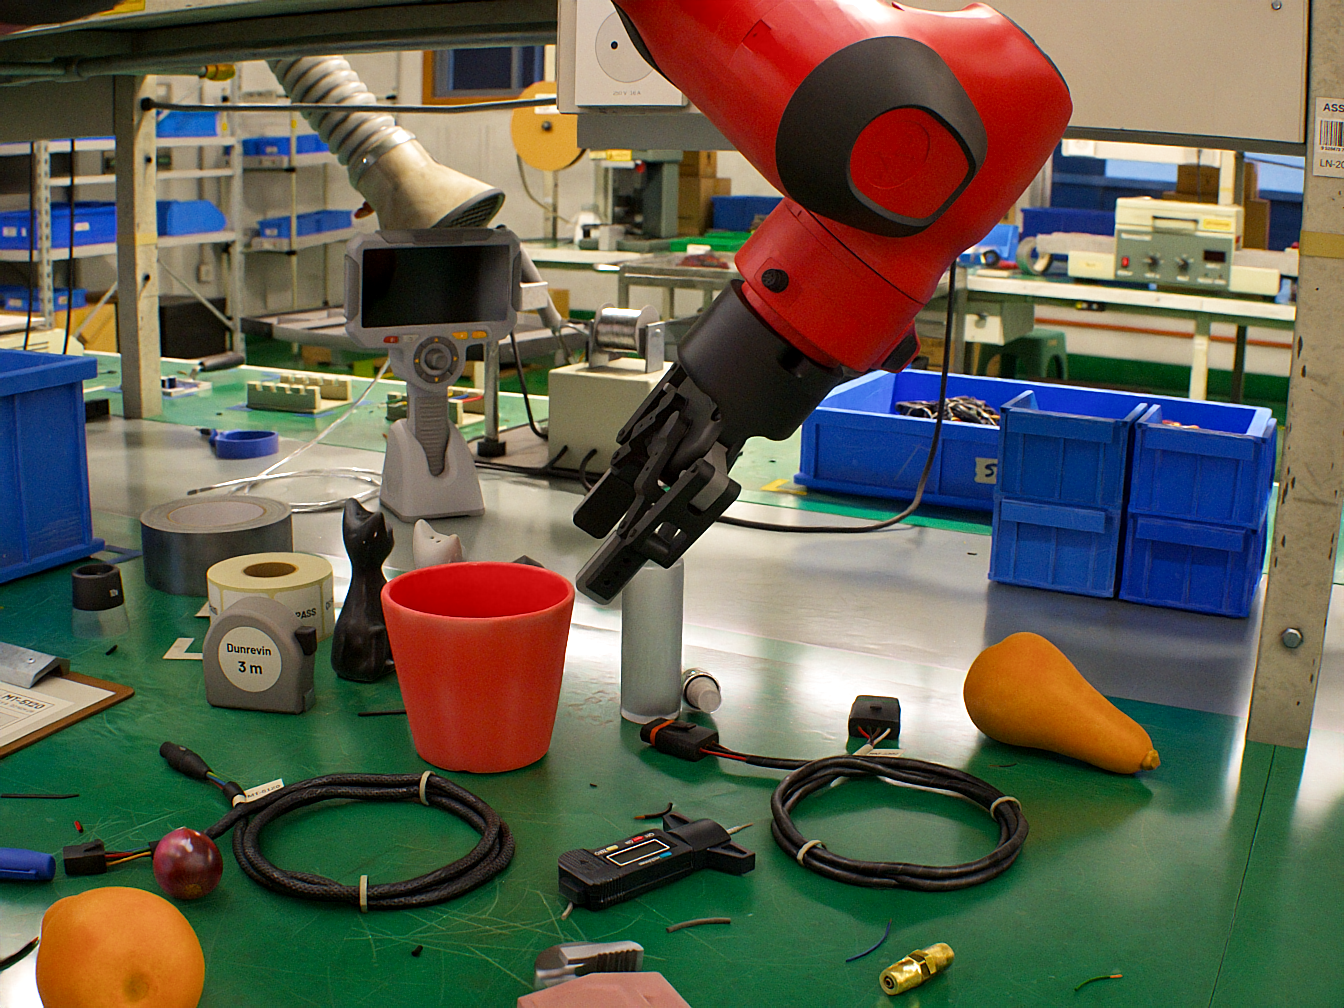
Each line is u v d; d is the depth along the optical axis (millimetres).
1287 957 606
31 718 828
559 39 970
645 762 820
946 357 1355
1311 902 654
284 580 985
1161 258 3888
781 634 1045
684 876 684
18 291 5699
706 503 704
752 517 1369
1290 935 625
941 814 759
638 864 667
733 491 702
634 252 4586
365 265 1265
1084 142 4277
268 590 966
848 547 1274
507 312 1344
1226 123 787
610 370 1507
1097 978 595
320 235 7705
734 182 8201
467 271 1312
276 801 722
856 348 702
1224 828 737
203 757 800
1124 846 720
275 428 1732
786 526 1320
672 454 739
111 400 1908
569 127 4685
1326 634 1055
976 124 629
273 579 986
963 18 641
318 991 576
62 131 1757
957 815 758
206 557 1079
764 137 606
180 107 1675
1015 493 1148
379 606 929
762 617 1082
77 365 1122
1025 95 646
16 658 896
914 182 622
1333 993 574
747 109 611
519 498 1420
